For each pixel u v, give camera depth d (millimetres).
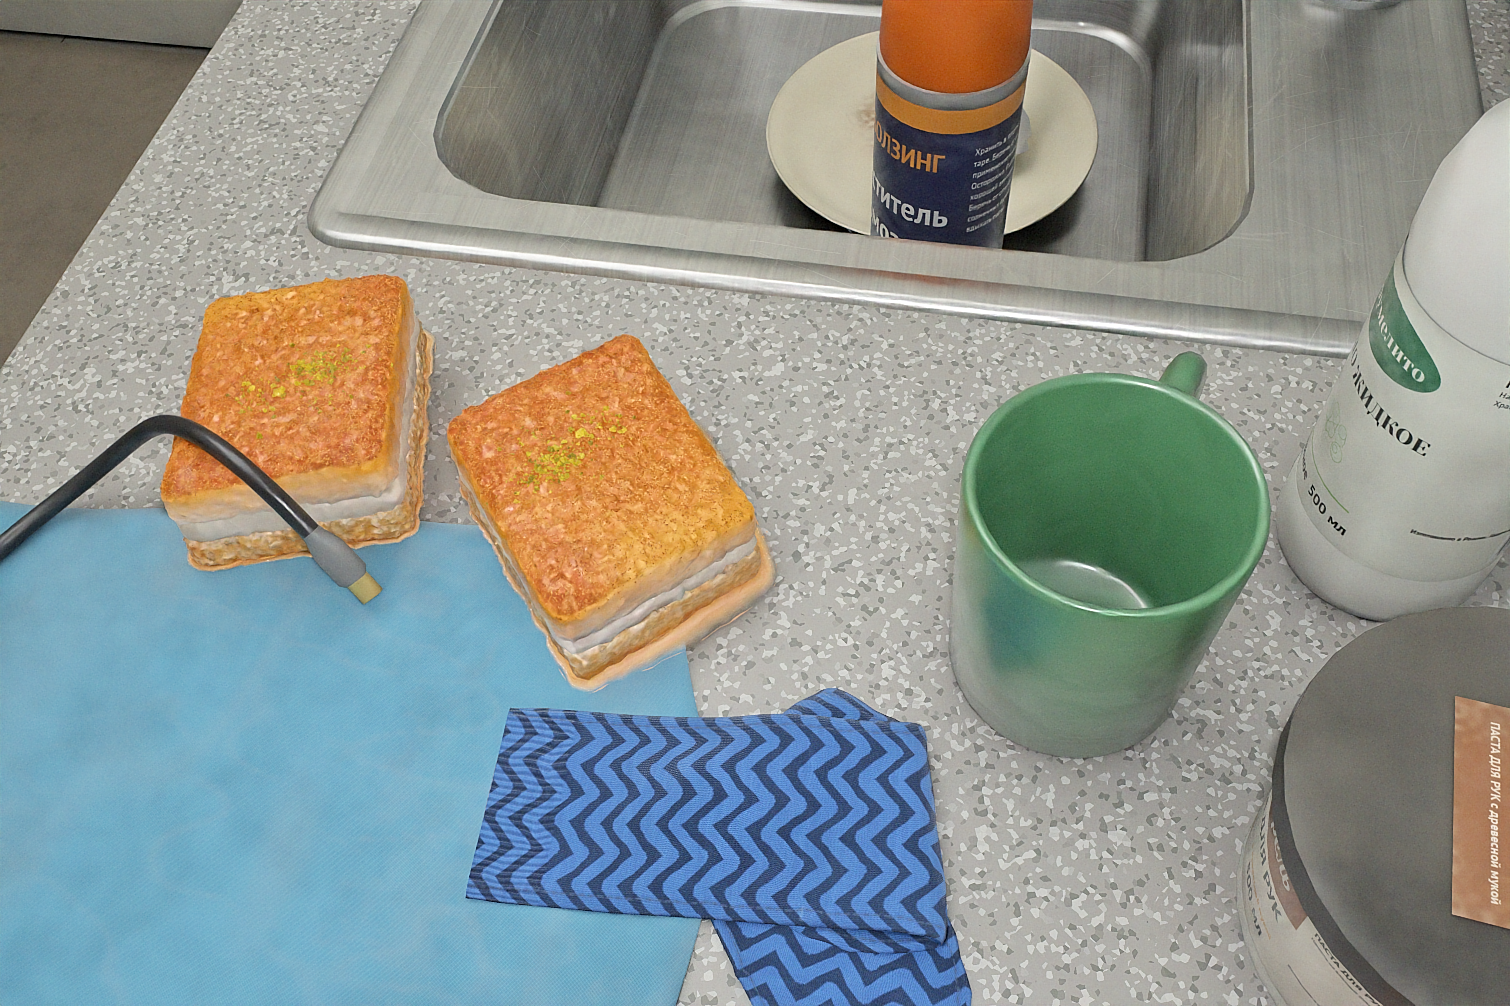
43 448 505
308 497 449
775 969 381
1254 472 359
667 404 452
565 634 415
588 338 524
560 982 383
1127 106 842
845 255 540
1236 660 432
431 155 586
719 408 501
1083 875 395
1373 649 345
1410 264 348
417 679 441
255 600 461
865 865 391
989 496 401
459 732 429
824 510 473
